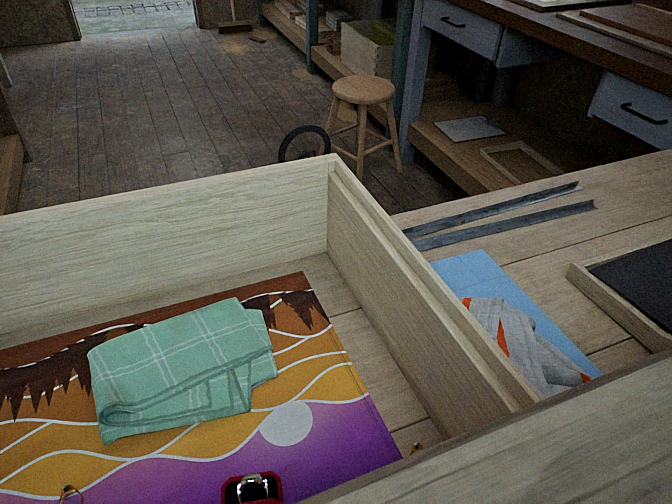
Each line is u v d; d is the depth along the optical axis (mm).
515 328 538
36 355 537
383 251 498
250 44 4059
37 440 462
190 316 564
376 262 522
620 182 844
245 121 2937
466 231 718
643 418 116
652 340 550
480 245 702
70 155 2581
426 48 2198
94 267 553
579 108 2219
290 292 620
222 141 2735
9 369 523
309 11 3277
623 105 1250
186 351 524
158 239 564
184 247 585
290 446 462
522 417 116
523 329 538
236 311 577
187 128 2850
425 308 439
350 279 615
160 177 2430
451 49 2985
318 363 536
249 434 470
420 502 100
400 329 504
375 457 455
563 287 638
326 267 660
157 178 2422
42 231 503
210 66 3644
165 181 2402
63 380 513
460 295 622
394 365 537
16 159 2272
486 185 1983
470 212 752
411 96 2326
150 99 3158
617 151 2090
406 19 2225
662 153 928
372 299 559
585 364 542
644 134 1252
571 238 719
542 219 750
